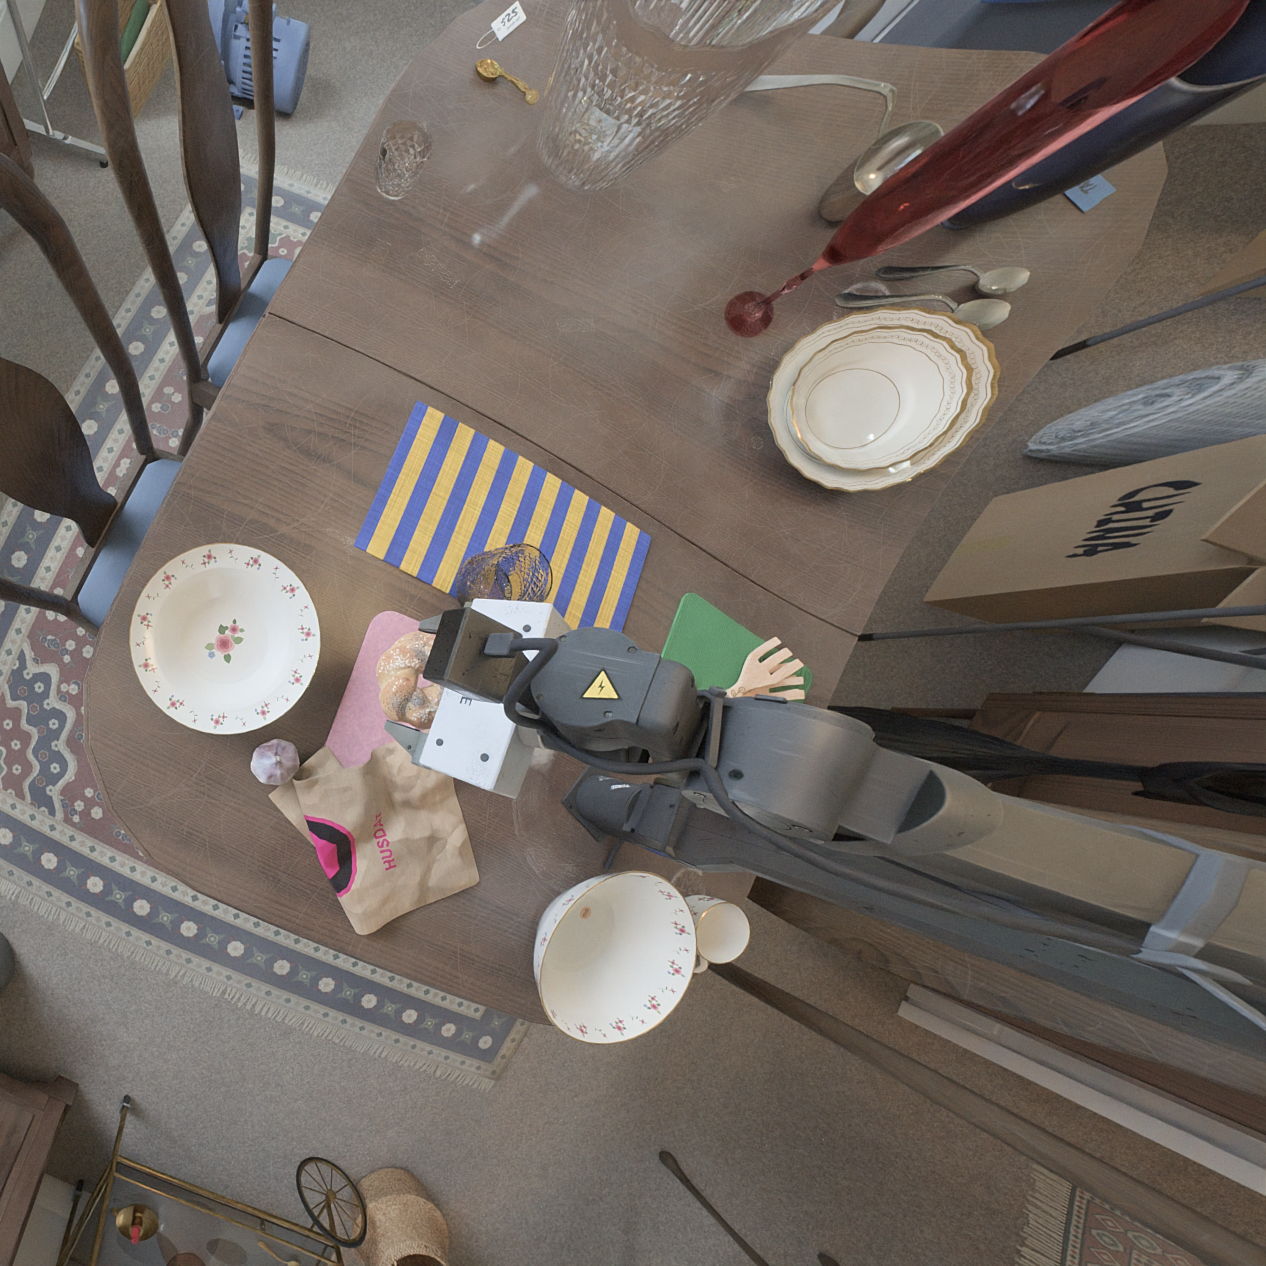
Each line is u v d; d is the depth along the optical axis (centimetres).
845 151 58.6
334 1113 129.5
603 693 20.9
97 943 130.9
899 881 28.8
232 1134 129.3
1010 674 133.1
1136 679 129.7
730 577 57.2
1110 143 52.2
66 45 124.5
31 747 131.6
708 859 38.0
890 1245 128.9
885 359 56.0
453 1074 129.8
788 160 58.6
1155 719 105.8
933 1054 130.1
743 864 35.6
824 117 58.7
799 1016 58.0
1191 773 84.6
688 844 40.0
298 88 130.2
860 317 55.7
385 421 57.6
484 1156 129.1
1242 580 111.3
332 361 57.7
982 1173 129.5
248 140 137.2
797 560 57.3
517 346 57.9
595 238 58.4
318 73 138.0
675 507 57.4
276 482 57.3
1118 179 58.4
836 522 57.4
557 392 57.7
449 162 58.6
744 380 57.9
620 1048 130.0
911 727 105.2
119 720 56.6
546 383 57.8
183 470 57.4
